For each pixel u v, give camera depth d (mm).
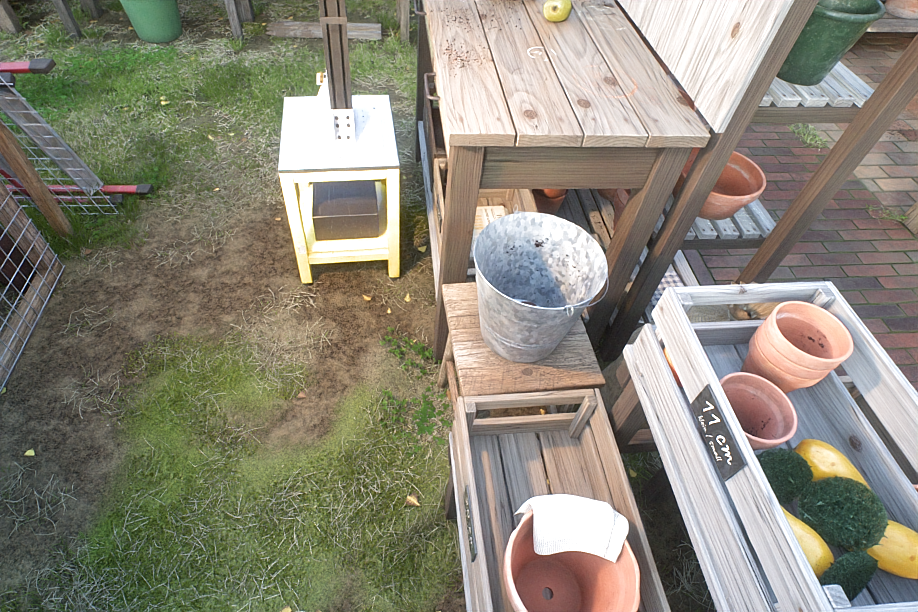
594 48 1232
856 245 2065
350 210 1638
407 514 1305
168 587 1168
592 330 1530
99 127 2225
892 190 2320
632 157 1089
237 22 2715
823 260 2000
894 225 2161
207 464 1354
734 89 957
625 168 1110
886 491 739
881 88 1017
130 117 2307
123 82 2471
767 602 608
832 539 659
